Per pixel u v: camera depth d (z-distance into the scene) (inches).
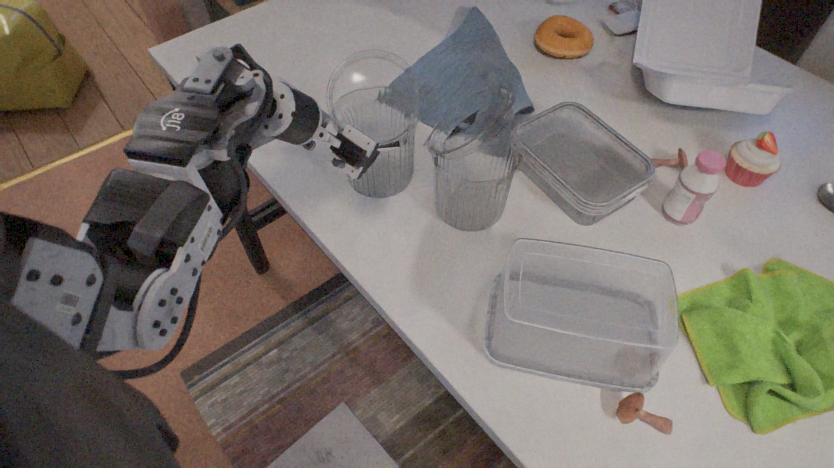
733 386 23.95
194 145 16.07
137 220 15.25
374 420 50.97
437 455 49.18
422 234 28.81
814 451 22.42
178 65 37.10
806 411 23.32
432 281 27.09
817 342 23.98
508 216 29.59
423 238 28.66
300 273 60.71
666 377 24.25
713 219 29.62
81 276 11.45
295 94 21.51
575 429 22.85
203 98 17.18
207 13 67.93
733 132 33.72
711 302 26.44
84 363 6.04
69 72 75.40
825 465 22.10
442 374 24.26
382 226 29.10
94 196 67.04
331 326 56.71
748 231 29.15
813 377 22.65
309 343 55.53
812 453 22.38
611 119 34.32
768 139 29.24
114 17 89.91
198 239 16.11
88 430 4.45
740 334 24.06
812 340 24.32
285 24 40.10
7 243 9.43
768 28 61.28
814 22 57.38
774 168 29.73
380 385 52.99
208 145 17.23
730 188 30.97
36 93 72.98
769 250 28.43
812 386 22.52
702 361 24.52
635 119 34.34
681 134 33.57
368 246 28.31
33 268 9.98
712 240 28.77
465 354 24.80
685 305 26.34
